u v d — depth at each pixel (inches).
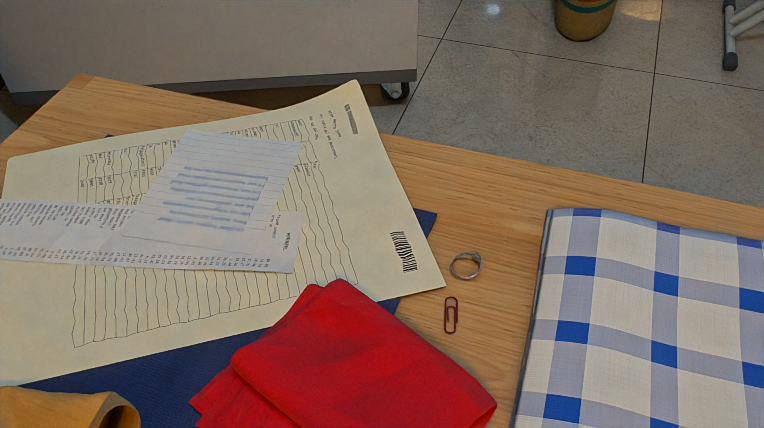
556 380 14.94
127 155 21.11
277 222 19.01
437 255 18.28
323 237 18.63
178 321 16.75
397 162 20.90
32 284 17.61
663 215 19.20
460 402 14.34
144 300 17.21
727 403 14.62
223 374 15.57
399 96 71.90
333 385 14.88
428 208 19.51
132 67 64.91
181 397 15.33
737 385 14.92
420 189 20.06
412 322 16.78
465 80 75.44
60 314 16.94
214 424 14.73
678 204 19.49
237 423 14.68
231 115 22.63
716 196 62.31
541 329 16.03
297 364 15.31
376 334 15.63
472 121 70.38
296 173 20.45
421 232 18.71
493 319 16.81
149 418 14.99
